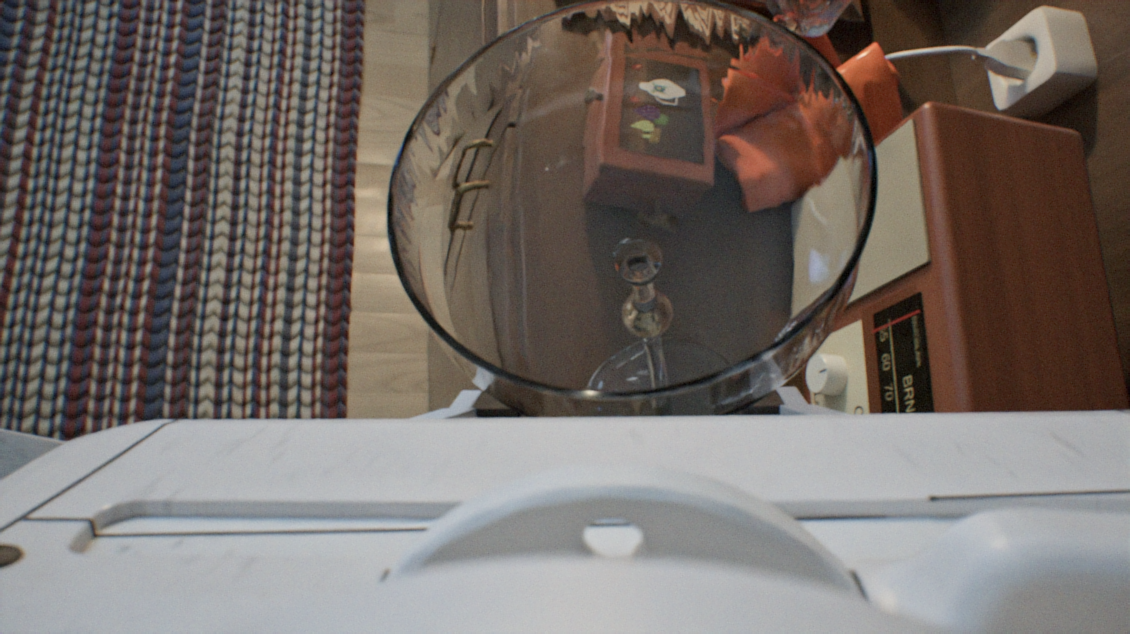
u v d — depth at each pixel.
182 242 1.263
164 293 1.235
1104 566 0.069
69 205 1.230
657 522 0.078
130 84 1.307
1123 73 0.597
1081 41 0.621
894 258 0.513
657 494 0.078
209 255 1.269
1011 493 0.104
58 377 1.162
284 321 1.274
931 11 0.788
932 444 0.122
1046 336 0.474
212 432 0.138
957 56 0.766
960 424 0.130
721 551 0.078
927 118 0.499
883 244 0.525
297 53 1.403
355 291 1.323
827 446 0.123
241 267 1.278
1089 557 0.069
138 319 1.214
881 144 0.537
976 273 0.472
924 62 0.766
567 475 0.082
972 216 0.483
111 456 0.128
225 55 1.365
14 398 1.140
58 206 1.225
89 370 1.176
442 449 0.127
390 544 0.102
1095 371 0.478
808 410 0.166
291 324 1.276
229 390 1.224
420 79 1.461
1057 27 0.618
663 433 0.131
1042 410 0.459
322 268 1.314
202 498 0.111
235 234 1.289
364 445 0.130
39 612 0.083
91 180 1.249
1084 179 0.520
